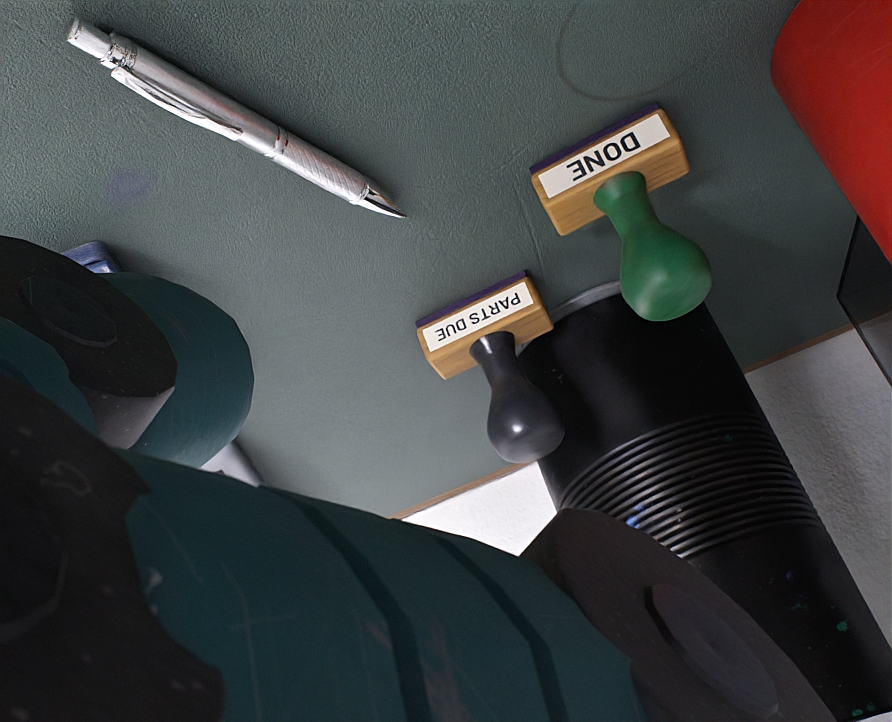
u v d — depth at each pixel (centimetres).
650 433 44.5
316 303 42.8
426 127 36.5
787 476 44.8
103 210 35.1
